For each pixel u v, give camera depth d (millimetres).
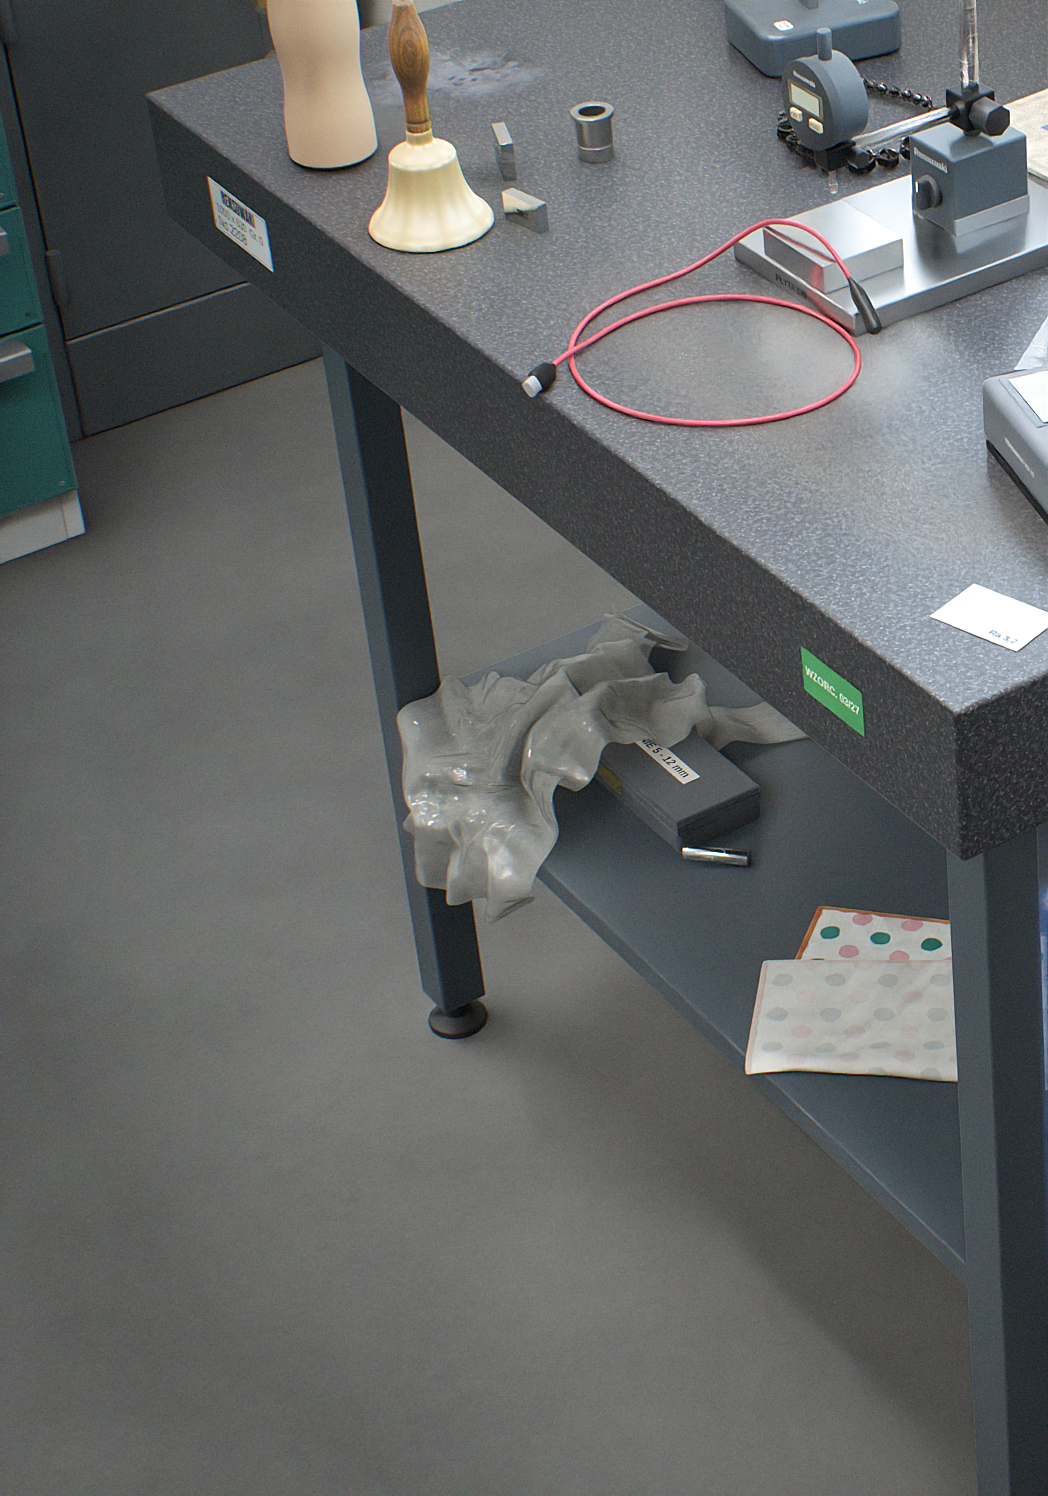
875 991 2453
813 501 2001
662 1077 2869
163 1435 2548
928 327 2172
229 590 3509
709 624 2029
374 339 2299
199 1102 2856
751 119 2432
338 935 3036
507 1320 2639
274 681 3370
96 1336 2635
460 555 3554
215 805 3201
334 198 2343
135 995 2974
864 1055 2381
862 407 2090
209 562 3554
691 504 2001
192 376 3817
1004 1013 2077
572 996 2959
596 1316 2640
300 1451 2532
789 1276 2671
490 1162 2787
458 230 2277
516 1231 2720
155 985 2984
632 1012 2940
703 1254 2694
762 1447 2525
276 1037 2923
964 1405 2555
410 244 2271
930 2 2595
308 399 3832
